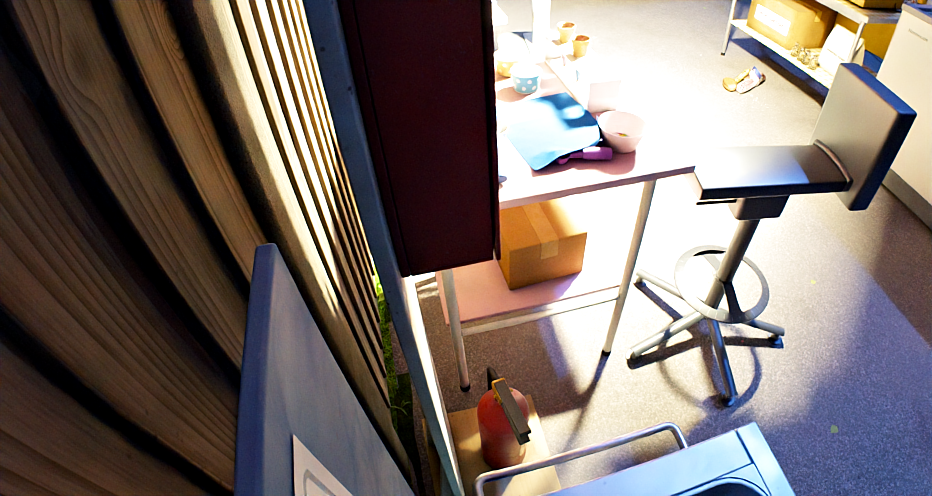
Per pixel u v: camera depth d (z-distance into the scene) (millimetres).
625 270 1235
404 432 1368
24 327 150
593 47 3251
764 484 422
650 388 1422
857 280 1642
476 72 345
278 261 151
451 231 449
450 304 1145
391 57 322
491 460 1200
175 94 345
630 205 2038
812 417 1277
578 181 918
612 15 3731
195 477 265
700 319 1475
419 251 457
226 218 417
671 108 2613
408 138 371
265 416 109
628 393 1417
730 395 1318
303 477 122
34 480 136
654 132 1031
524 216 1293
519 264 1250
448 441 861
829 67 2352
